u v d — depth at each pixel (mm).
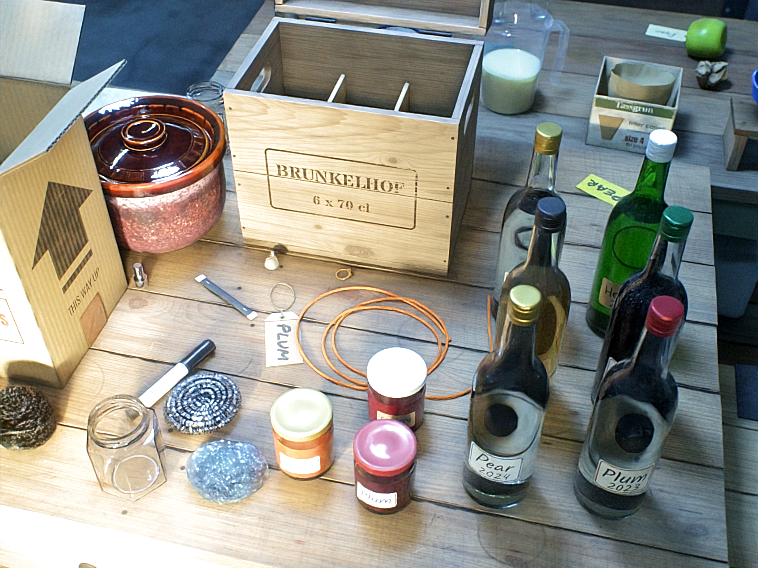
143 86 3159
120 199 1128
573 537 919
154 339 1118
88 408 1039
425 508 943
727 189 1447
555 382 1068
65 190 990
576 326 1135
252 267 1214
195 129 1207
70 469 978
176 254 1233
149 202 1130
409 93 1241
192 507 944
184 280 1195
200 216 1182
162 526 928
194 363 1073
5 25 988
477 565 896
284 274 1204
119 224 1156
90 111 1483
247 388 1061
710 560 901
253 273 1205
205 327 1133
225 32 3442
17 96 999
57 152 962
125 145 1160
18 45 983
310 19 1211
